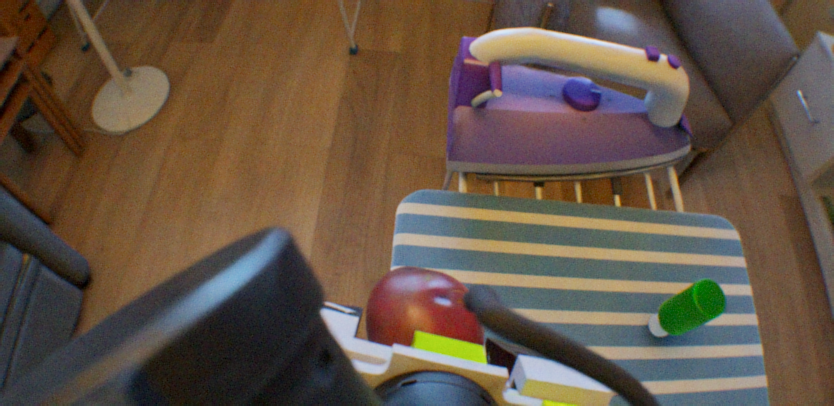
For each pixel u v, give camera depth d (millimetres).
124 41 1770
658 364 387
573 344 83
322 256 1370
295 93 1666
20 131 1437
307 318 58
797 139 1605
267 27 1834
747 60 1048
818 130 1484
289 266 61
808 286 1412
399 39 1836
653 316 402
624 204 1528
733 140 1719
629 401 92
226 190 1454
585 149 456
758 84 1046
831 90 1410
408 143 1587
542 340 79
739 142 1718
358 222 1432
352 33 1731
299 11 1892
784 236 1510
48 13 1833
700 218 466
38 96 1215
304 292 61
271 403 51
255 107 1624
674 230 457
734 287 428
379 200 1474
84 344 61
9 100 1134
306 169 1511
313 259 1363
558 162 466
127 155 1493
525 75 458
